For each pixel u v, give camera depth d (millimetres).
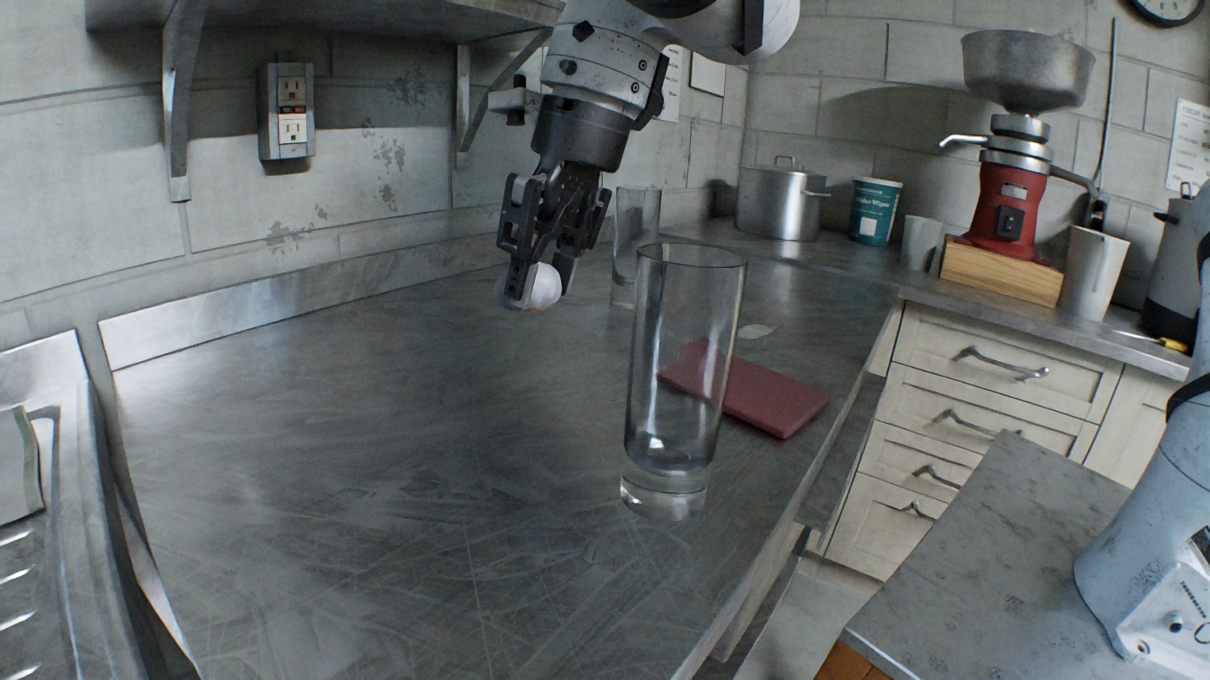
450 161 745
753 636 927
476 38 643
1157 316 715
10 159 277
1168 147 789
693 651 211
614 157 375
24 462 256
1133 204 905
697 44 305
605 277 823
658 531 289
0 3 213
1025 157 835
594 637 217
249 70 462
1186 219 619
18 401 320
